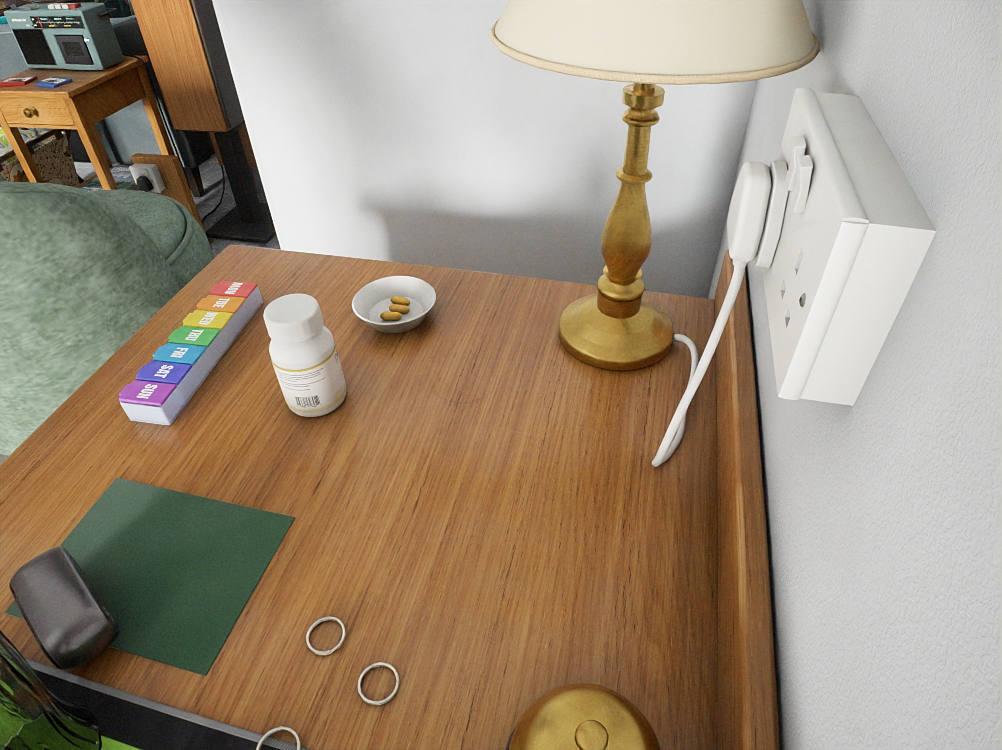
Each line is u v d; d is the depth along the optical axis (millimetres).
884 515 221
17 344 1133
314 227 963
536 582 414
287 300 493
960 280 190
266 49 791
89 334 1203
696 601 401
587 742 278
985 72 188
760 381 463
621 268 537
